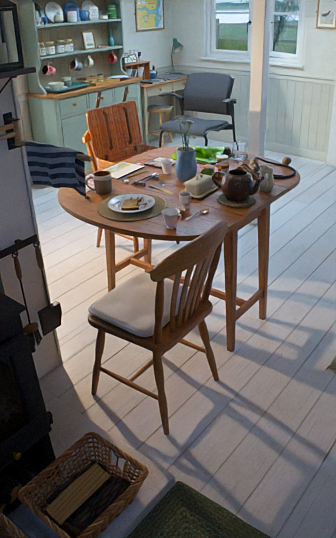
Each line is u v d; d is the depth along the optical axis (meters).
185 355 2.309
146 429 1.912
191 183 2.069
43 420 1.448
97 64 4.567
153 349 1.705
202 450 1.812
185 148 2.211
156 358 1.756
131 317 1.791
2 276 1.841
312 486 1.646
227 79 4.097
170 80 4.995
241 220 1.890
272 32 4.900
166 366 2.244
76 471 1.630
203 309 1.883
